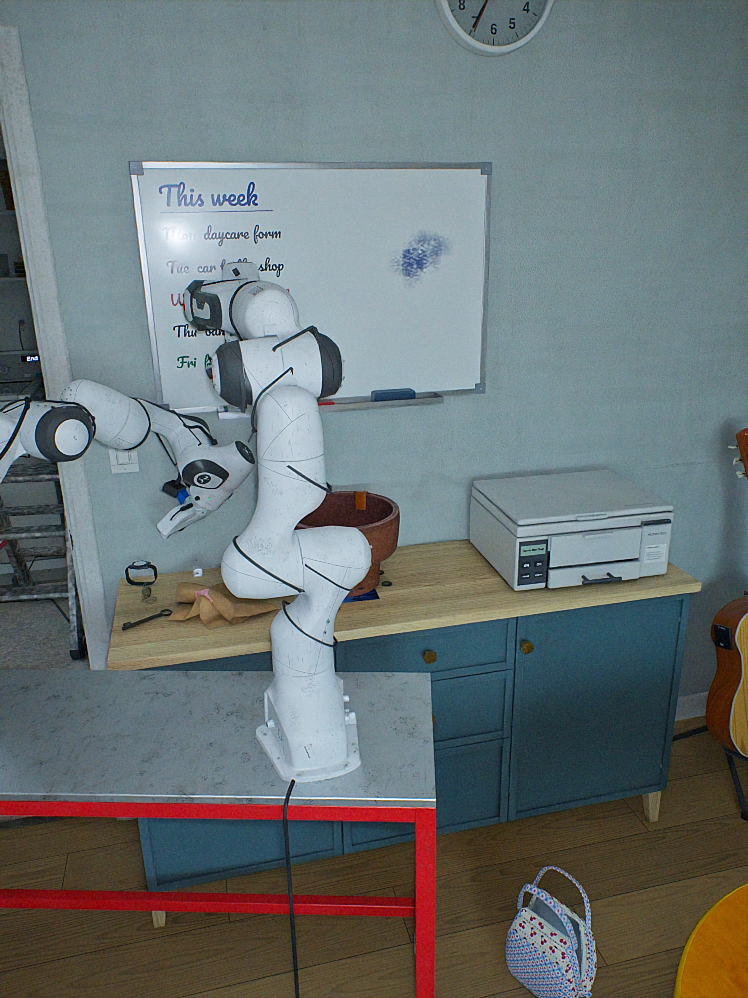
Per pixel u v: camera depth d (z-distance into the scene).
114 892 1.816
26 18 1.651
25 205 1.749
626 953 1.868
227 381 1.213
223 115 1.800
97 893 1.815
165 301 1.888
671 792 2.400
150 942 1.923
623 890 2.046
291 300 1.280
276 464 1.196
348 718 1.348
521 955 1.750
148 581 2.057
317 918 1.980
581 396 2.261
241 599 1.887
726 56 2.043
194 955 1.885
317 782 1.271
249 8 1.744
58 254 1.809
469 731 1.987
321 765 1.292
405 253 1.992
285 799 1.228
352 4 1.791
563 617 1.943
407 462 2.194
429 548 2.237
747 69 2.068
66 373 1.882
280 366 1.223
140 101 1.751
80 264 1.827
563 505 1.976
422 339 2.076
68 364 1.879
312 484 1.217
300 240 1.918
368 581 1.950
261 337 1.272
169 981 1.821
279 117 1.830
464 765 2.019
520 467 2.288
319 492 1.233
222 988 1.801
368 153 1.904
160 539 2.090
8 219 4.290
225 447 1.796
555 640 1.961
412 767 1.302
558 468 2.320
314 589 1.279
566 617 1.946
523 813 2.115
